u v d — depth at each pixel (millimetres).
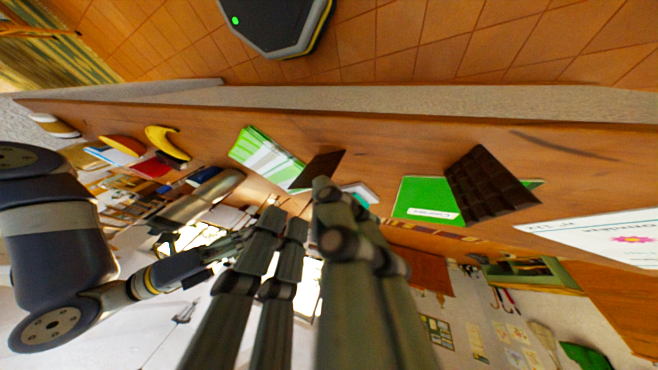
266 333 64
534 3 514
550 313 1957
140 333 2264
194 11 808
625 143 139
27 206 192
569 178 182
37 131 550
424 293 2999
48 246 186
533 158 174
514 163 186
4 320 1481
